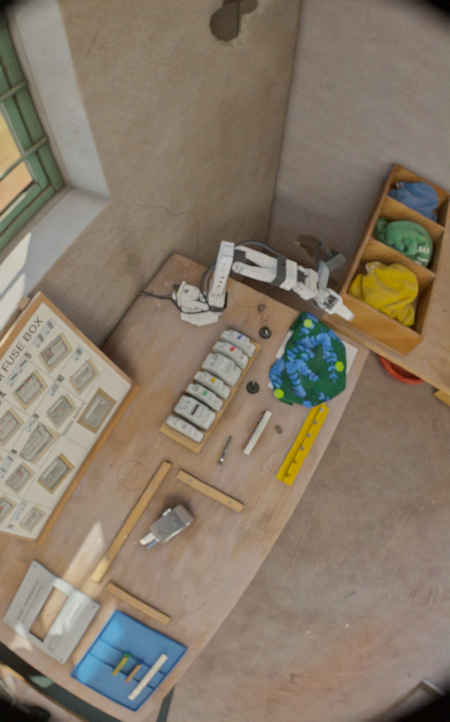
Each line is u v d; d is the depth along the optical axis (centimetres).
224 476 78.0
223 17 55.1
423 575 136.7
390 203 104.6
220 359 81.0
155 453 79.8
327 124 115.6
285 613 133.6
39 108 47.0
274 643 127.3
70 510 74.1
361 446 163.8
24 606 62.4
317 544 146.6
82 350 64.6
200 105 69.8
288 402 84.2
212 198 105.9
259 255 72.2
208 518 74.4
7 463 55.8
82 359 65.2
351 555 143.8
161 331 91.0
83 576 68.0
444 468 157.9
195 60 57.1
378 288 89.6
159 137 65.0
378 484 156.5
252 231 165.3
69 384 64.1
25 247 60.2
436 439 163.9
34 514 63.4
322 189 146.9
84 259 66.3
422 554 141.3
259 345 87.6
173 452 79.9
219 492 75.5
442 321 99.8
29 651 58.0
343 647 124.3
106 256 72.6
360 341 98.0
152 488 75.4
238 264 69.4
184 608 66.0
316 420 80.7
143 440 80.8
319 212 160.2
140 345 89.6
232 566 70.1
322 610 133.5
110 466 78.4
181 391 85.3
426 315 86.9
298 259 199.3
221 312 88.2
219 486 77.1
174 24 44.8
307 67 96.6
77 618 62.5
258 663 122.9
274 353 89.0
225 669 121.6
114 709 52.8
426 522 147.7
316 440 80.9
